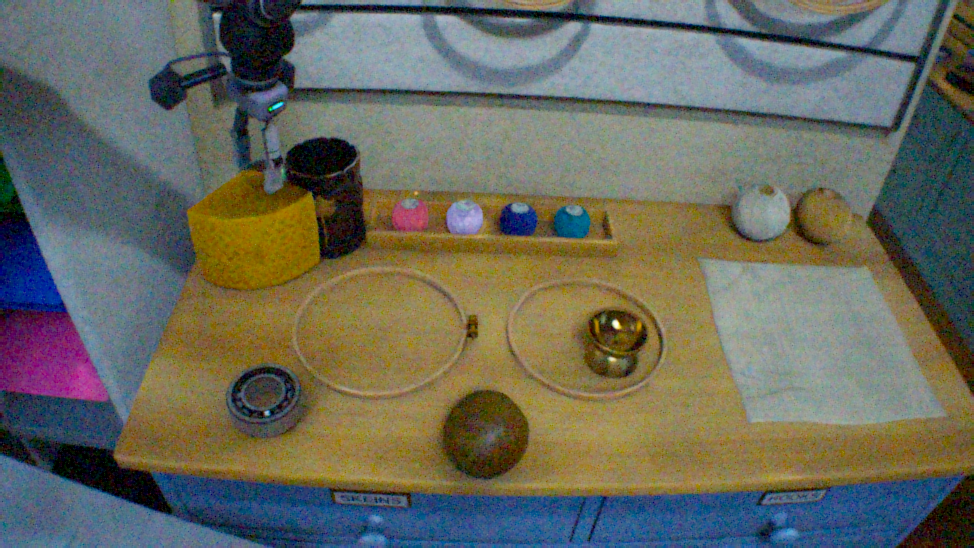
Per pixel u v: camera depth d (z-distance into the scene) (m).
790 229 0.878
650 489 0.583
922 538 1.367
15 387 0.672
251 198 0.700
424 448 0.597
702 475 0.584
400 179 0.899
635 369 0.678
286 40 0.534
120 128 0.643
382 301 0.738
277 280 0.741
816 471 0.587
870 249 0.855
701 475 0.584
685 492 0.589
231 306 0.719
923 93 2.108
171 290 0.798
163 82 0.505
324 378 0.640
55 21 0.503
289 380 0.620
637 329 0.678
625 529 0.669
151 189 0.729
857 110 0.801
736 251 0.835
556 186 0.906
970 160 1.877
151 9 0.686
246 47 0.512
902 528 0.711
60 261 0.542
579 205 0.892
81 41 0.549
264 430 0.586
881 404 0.648
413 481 0.573
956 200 1.948
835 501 0.652
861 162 0.872
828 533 0.703
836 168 0.880
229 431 0.596
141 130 0.692
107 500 0.582
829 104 0.797
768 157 0.872
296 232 0.718
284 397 0.603
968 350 1.846
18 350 0.713
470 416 0.533
